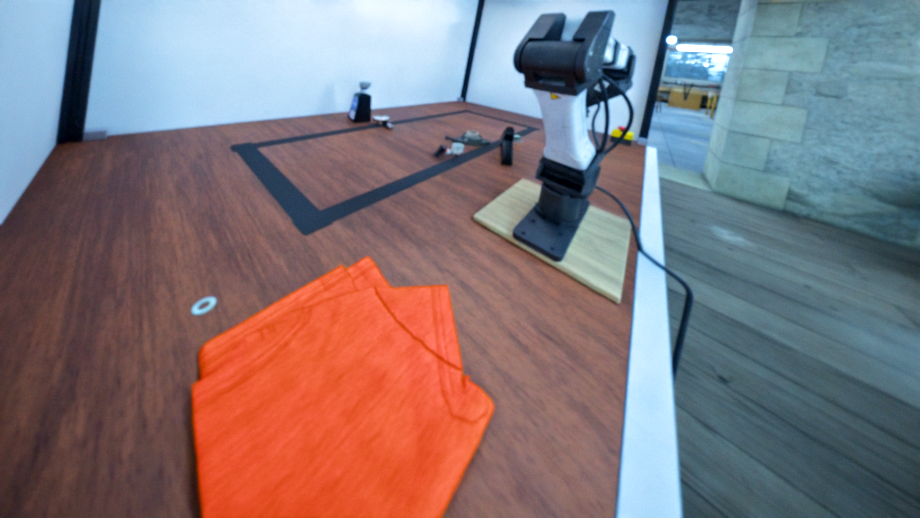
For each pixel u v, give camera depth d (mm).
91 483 139
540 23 350
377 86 1101
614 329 255
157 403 171
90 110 542
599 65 307
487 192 497
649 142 3435
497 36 1500
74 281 244
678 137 3960
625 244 374
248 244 310
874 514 517
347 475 146
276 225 347
